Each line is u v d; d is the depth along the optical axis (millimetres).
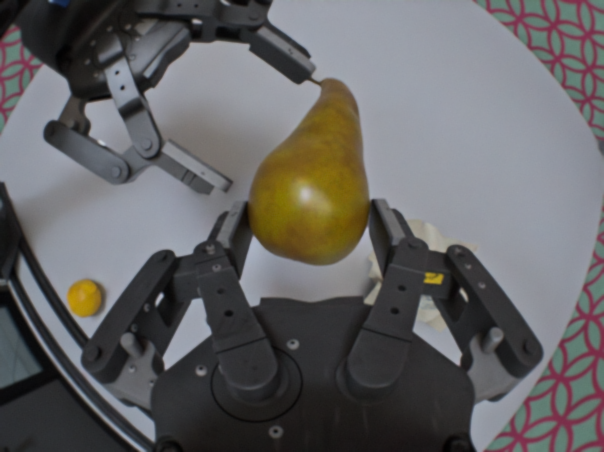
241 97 346
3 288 970
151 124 104
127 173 104
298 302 80
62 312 290
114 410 291
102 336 61
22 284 304
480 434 312
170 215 329
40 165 327
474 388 51
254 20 109
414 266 88
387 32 367
